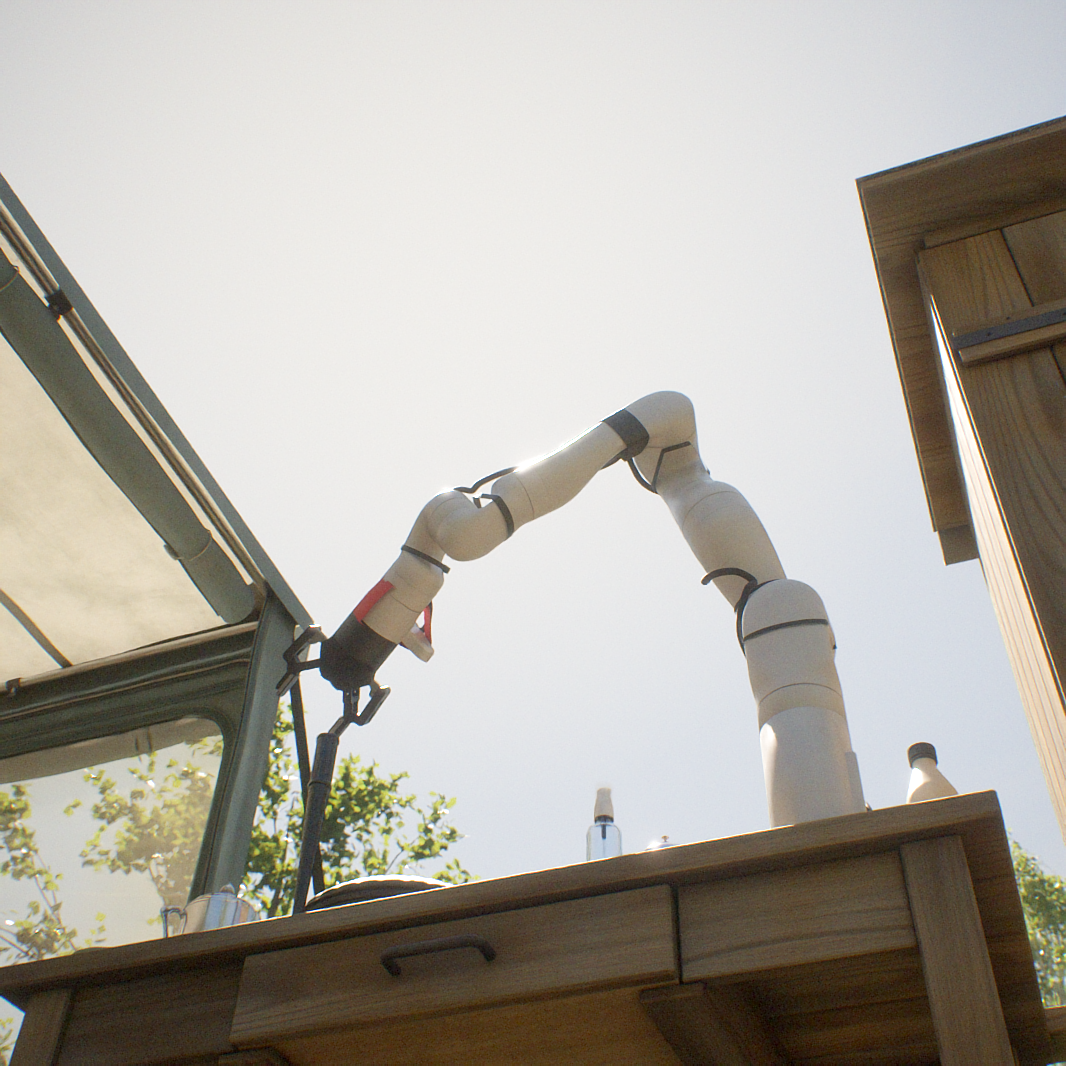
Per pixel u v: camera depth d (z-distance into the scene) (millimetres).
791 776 1265
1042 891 23032
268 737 2369
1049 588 1320
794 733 1297
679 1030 1221
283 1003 1288
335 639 1698
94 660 2677
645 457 1747
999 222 1758
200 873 2217
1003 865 1210
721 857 1215
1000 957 1336
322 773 1505
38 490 2362
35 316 2013
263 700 2386
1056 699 1289
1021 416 1497
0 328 2039
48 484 2355
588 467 1693
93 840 17806
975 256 1726
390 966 1252
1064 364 1531
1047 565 1340
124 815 16706
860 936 1145
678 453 1736
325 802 1486
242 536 2405
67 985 1407
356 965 1288
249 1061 1283
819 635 1379
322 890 2411
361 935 1320
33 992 1420
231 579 2399
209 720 2509
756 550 1546
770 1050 1408
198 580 2377
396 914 1298
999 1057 1027
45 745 2592
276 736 17485
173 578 2521
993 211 1779
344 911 1323
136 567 2500
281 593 2506
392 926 1306
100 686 2659
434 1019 1241
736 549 1546
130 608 2584
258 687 2382
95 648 2653
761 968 1158
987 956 1087
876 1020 1442
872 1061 1518
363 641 1663
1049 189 1755
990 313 1638
